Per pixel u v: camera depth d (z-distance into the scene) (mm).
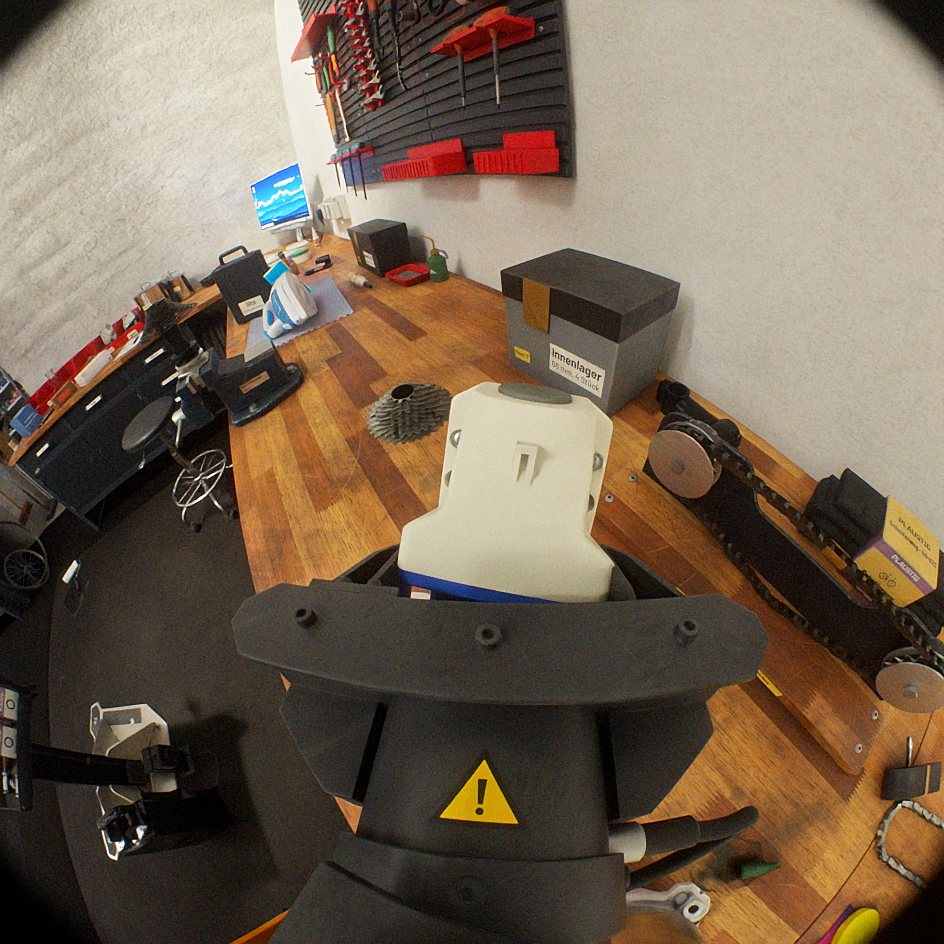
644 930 76
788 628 237
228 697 965
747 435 413
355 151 794
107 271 1261
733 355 408
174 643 1107
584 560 107
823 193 183
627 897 112
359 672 52
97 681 952
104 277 1269
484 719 57
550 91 339
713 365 448
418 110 571
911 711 99
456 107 483
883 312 192
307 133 1217
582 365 433
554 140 395
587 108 338
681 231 368
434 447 476
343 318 813
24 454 1033
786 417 373
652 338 415
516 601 109
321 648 57
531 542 110
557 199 507
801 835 116
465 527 113
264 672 1033
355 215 1337
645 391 494
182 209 1350
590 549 107
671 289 370
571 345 428
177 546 1451
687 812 172
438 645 57
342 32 497
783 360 341
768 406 394
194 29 482
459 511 114
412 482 442
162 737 821
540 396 121
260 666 1048
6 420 2935
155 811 441
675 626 55
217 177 1348
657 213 380
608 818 51
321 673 52
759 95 163
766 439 420
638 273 402
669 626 55
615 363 387
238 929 355
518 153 399
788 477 359
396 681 51
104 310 1407
